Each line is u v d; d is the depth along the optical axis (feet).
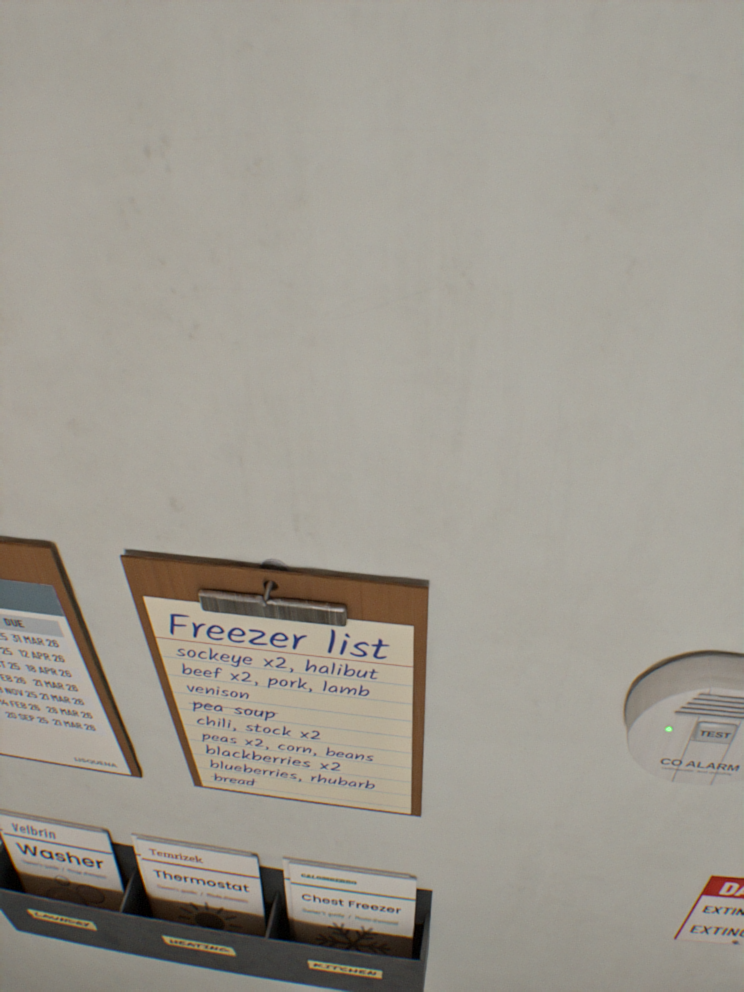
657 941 3.185
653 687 2.047
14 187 1.467
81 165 1.426
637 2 1.147
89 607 2.250
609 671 2.142
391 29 1.221
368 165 1.372
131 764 2.731
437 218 1.420
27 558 2.091
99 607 2.244
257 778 2.667
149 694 2.486
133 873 3.291
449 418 1.694
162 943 3.311
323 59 1.264
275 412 1.740
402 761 2.482
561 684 2.200
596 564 1.903
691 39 1.170
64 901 3.427
